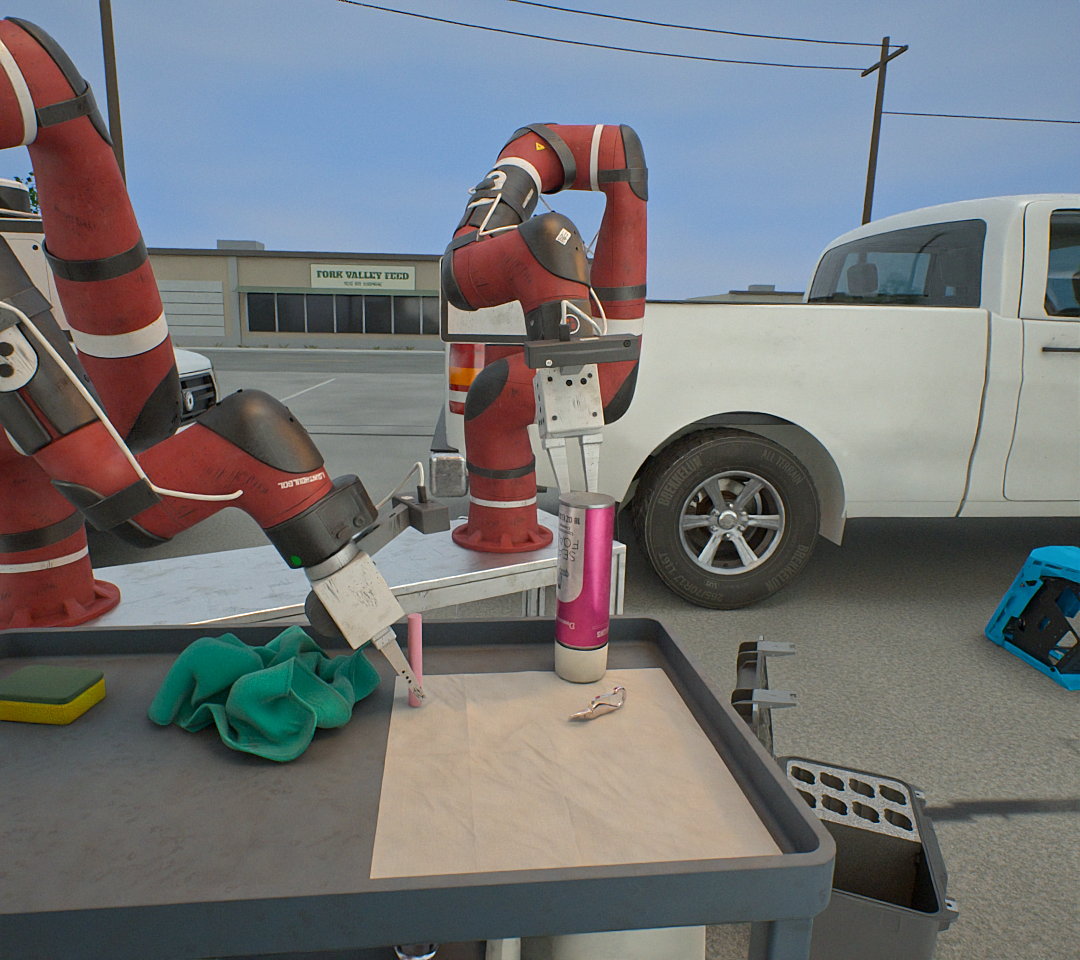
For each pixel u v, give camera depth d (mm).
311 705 724
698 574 3091
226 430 657
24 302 614
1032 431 3026
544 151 1163
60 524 1009
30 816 608
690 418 2938
